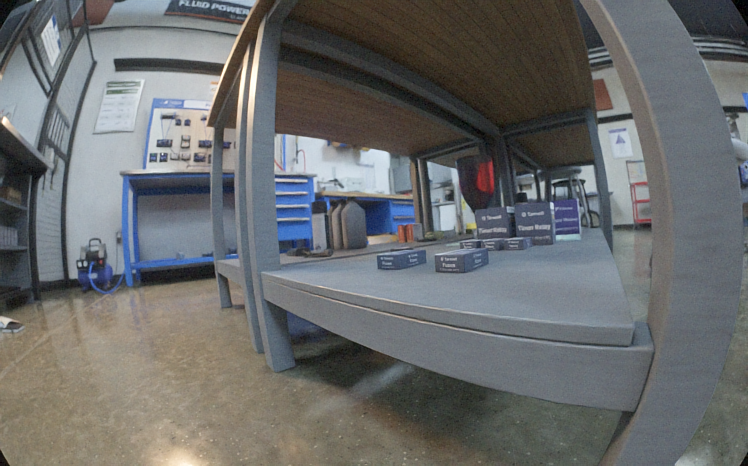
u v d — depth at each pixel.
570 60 0.619
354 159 3.649
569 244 0.455
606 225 0.963
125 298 1.102
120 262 1.675
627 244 1.645
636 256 1.094
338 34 0.595
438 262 0.311
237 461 0.211
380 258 0.387
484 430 0.258
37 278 0.687
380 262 0.387
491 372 0.138
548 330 0.112
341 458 0.238
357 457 0.239
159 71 1.805
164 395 0.317
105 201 1.563
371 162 3.866
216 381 0.404
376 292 0.233
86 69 1.119
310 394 0.388
